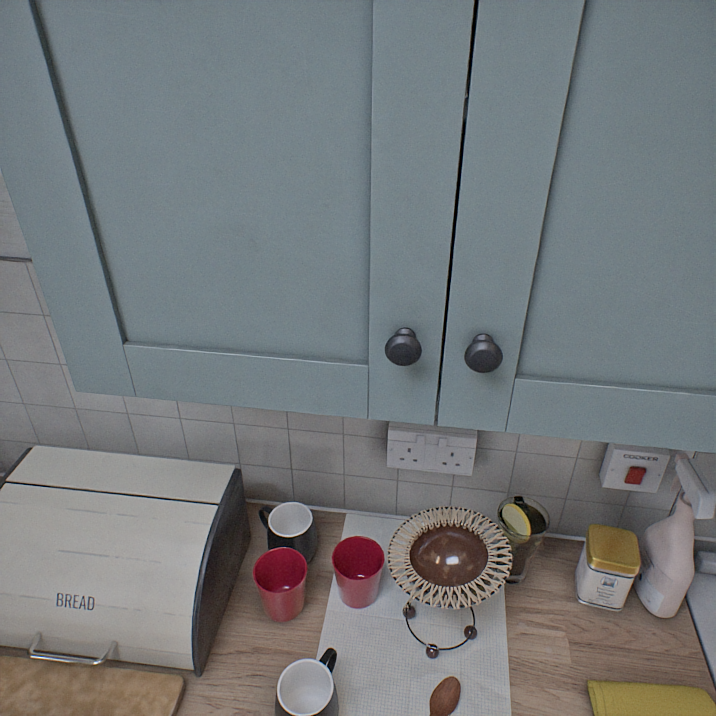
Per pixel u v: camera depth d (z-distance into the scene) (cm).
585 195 50.3
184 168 53.7
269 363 63.5
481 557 96.1
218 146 52.2
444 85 46.4
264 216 55.2
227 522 101.0
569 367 59.7
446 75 46.0
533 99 46.1
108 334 64.3
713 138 46.7
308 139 50.8
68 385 112.7
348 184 52.5
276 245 56.7
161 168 54.0
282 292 59.4
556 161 49.1
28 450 108.9
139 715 88.8
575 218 51.5
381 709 91.5
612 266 53.4
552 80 45.2
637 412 60.6
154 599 92.8
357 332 60.8
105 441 119.8
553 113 46.4
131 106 51.4
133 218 57.2
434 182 50.6
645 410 60.4
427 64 45.7
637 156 48.1
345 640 100.0
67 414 117.0
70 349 66.2
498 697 93.1
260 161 52.4
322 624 102.3
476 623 102.6
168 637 93.0
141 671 93.9
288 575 105.9
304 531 105.9
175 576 93.1
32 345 108.4
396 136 48.9
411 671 96.1
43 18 48.6
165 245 58.3
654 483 102.6
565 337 57.9
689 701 90.4
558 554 113.8
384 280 56.3
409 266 55.1
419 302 57.0
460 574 97.1
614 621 103.2
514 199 50.4
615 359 58.5
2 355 110.7
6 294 102.9
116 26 48.1
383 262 55.2
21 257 99.4
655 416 60.6
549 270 54.4
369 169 51.5
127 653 95.3
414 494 116.3
